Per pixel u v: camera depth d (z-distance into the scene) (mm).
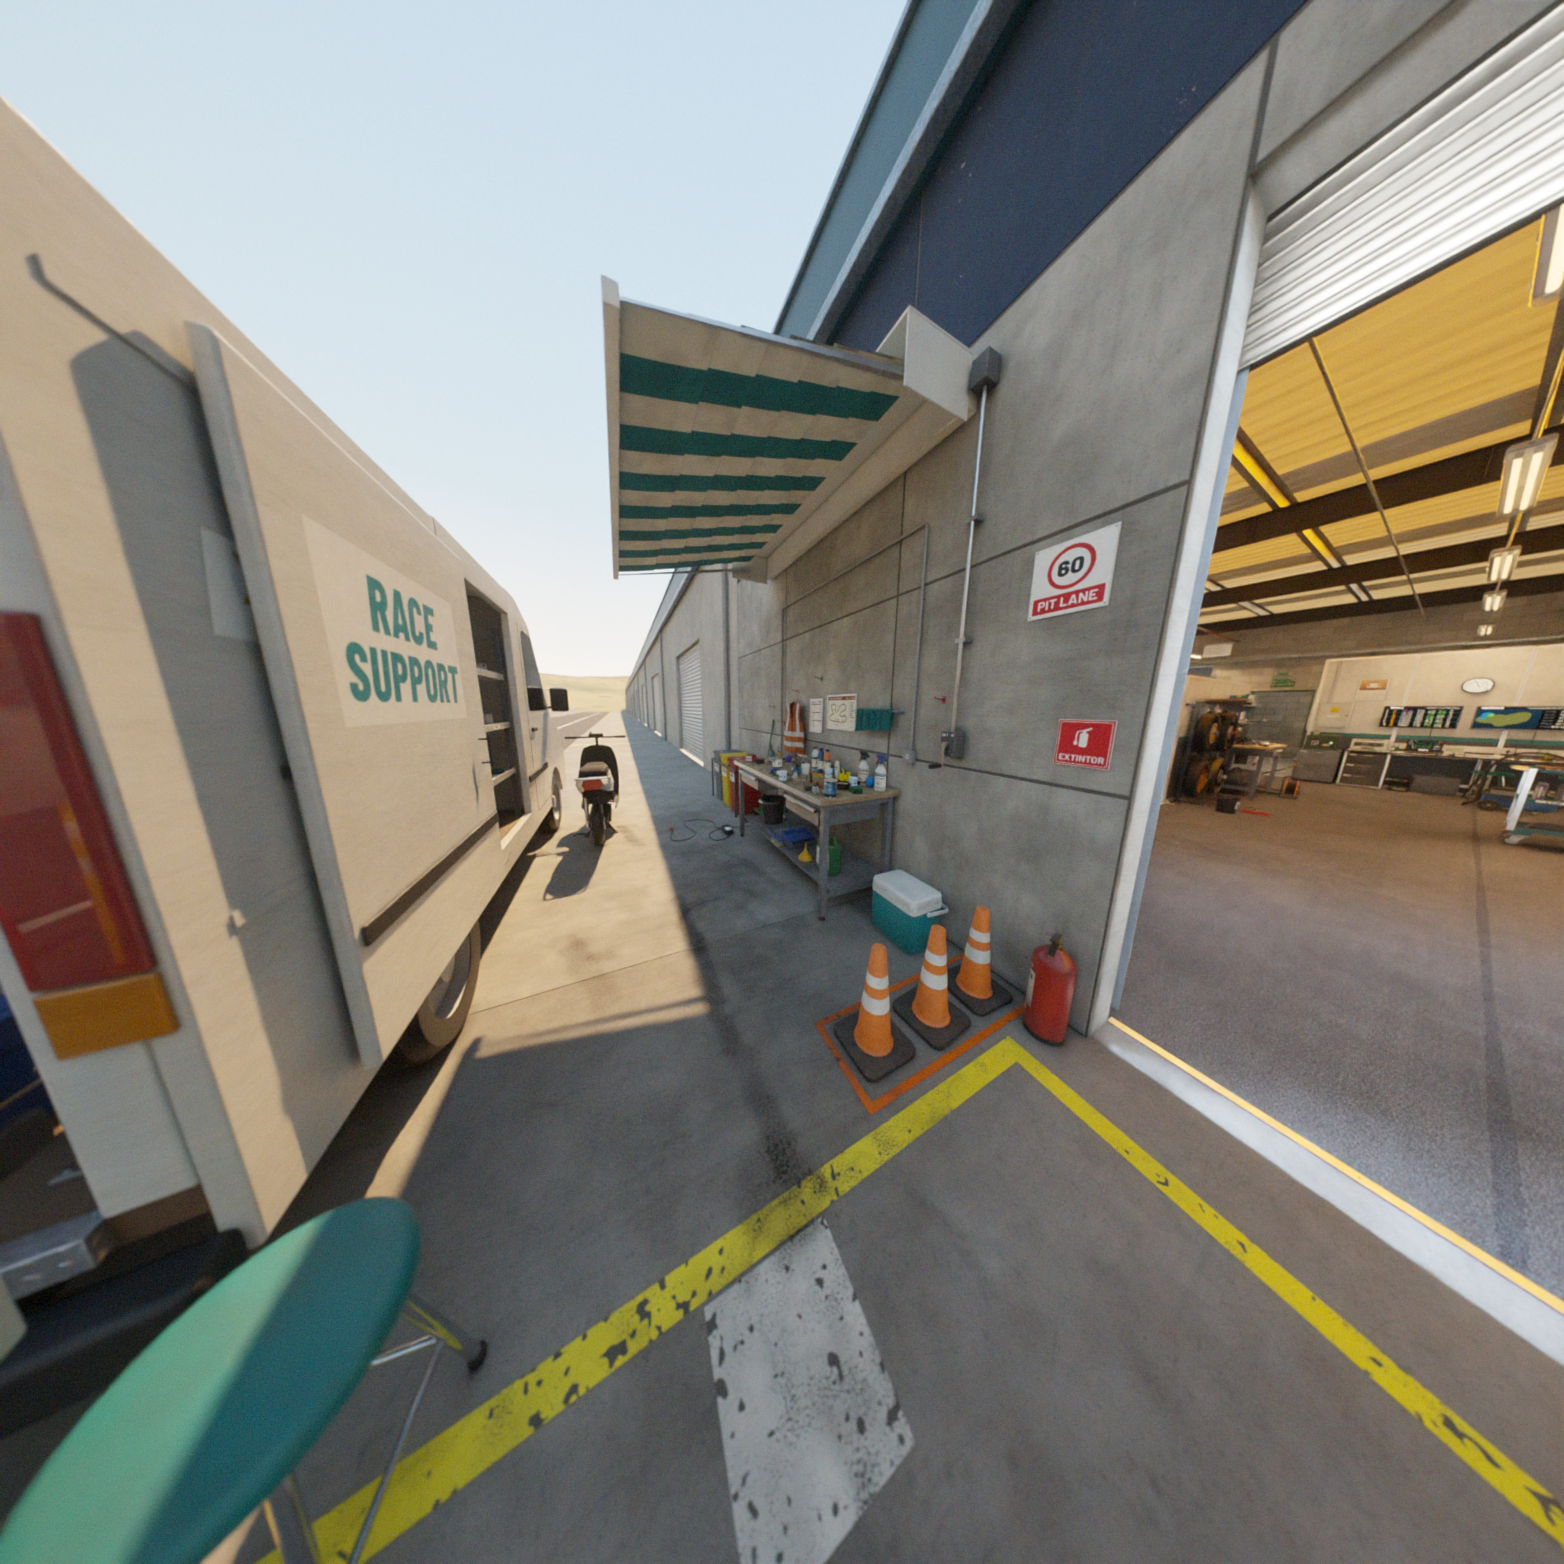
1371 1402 715
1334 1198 1015
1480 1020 1616
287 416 775
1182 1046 1471
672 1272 867
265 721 737
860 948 2048
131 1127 569
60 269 496
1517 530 5055
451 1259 883
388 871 992
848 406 1784
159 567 581
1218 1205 998
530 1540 587
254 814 702
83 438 506
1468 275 2150
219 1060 614
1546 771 3651
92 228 531
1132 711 1294
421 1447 659
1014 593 1644
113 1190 571
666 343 1248
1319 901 2626
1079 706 1442
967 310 1758
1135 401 1233
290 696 745
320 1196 993
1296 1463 655
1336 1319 811
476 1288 840
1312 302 1072
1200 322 1090
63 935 505
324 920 843
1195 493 1156
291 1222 943
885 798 2404
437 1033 1309
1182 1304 830
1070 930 1526
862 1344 772
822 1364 748
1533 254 2065
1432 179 900
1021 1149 1119
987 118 1613
